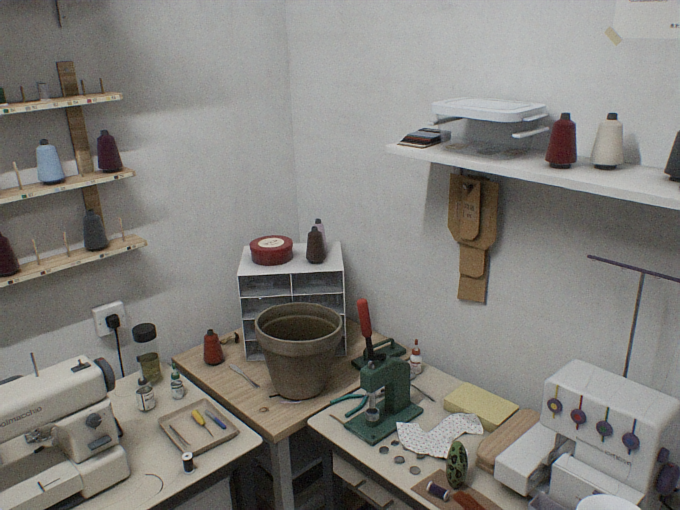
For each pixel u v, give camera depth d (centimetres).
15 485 132.9
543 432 142.2
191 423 163.8
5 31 145.4
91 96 155.0
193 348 200.8
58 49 154.3
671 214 127.1
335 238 211.9
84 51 158.7
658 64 120.8
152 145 178.4
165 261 191.5
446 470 138.6
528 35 138.9
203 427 162.1
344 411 167.2
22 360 168.9
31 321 167.8
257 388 178.2
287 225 222.1
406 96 170.4
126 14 163.5
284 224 221.0
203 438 157.9
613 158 123.6
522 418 155.5
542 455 135.0
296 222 224.7
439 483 140.9
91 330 180.6
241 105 195.4
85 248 169.9
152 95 174.4
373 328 210.7
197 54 180.5
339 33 182.4
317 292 185.2
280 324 180.9
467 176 158.3
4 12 144.2
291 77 204.5
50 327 171.9
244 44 190.4
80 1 154.9
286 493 173.2
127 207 178.1
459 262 170.0
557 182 122.2
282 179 214.9
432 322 188.5
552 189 145.5
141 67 170.1
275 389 175.1
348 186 199.1
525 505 134.2
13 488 132.1
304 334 183.2
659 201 108.7
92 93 160.7
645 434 115.5
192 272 199.4
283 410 168.5
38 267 158.2
